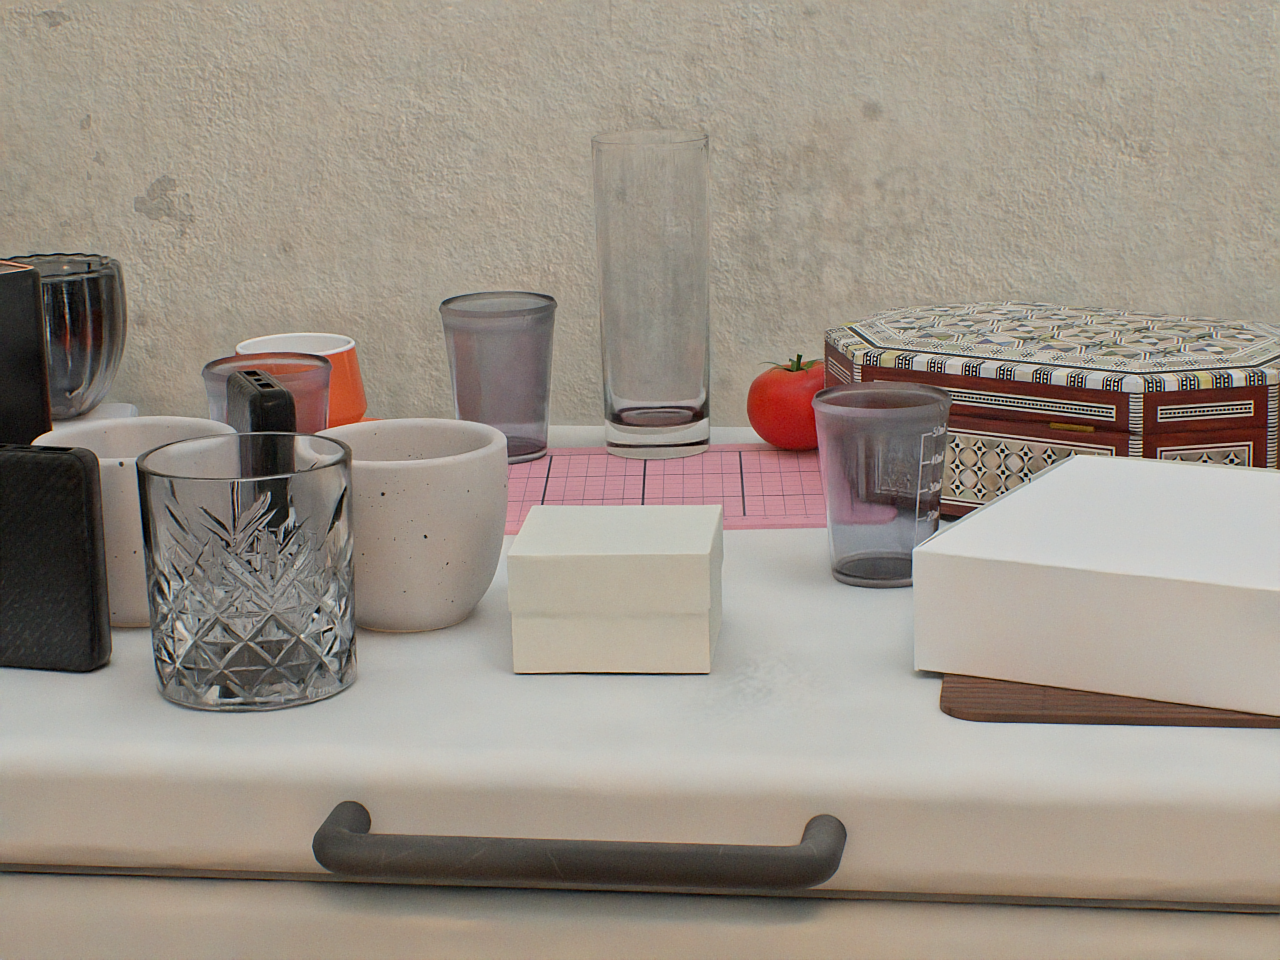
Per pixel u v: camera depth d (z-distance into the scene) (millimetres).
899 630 1277
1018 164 1729
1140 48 1703
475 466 1271
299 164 1797
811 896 1135
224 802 1149
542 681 1220
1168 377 1385
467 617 1315
